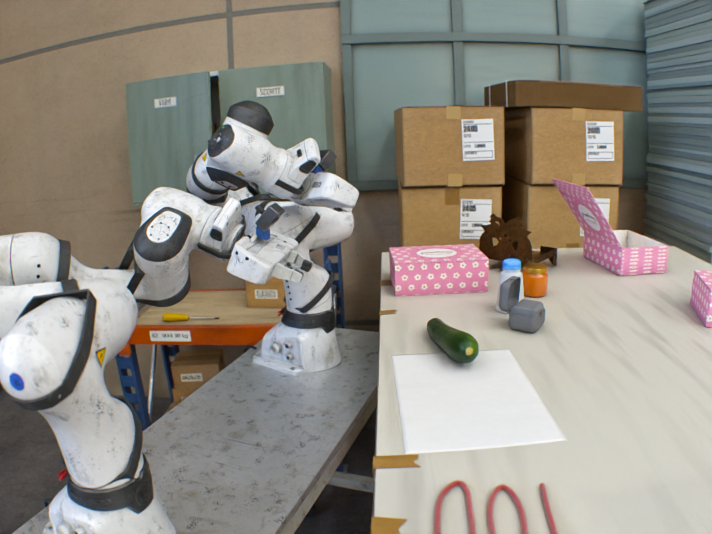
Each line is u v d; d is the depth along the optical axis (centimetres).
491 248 139.7
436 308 114.9
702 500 48.0
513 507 52.4
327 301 125.1
